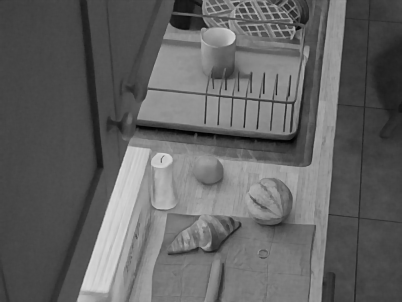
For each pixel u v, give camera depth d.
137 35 1.307
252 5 2.537
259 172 2.037
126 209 1.707
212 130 2.124
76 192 1.060
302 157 2.069
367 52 3.907
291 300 1.775
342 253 3.083
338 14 2.487
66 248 1.042
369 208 3.235
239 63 2.322
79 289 1.089
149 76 1.385
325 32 2.423
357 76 3.786
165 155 1.912
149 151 1.824
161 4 1.422
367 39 3.976
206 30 2.260
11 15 0.783
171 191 1.935
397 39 3.975
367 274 3.016
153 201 1.957
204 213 1.946
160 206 1.949
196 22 2.763
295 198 1.978
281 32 2.499
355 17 4.098
